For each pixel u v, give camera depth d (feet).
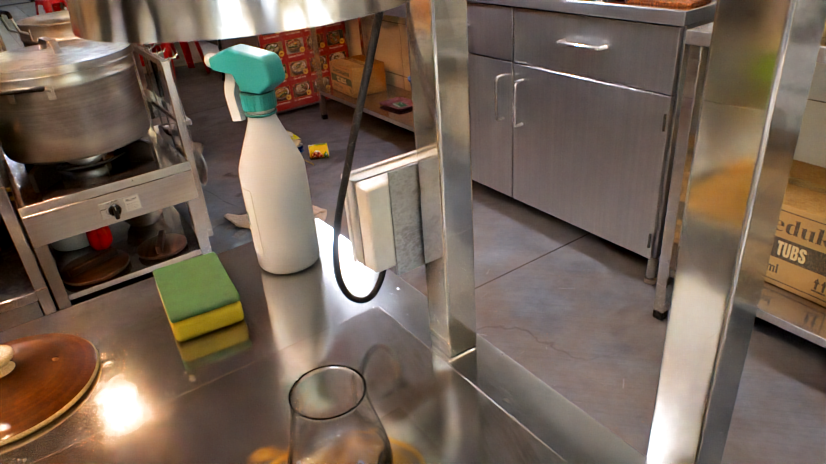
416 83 1.409
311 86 13.281
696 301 0.970
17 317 6.266
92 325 2.002
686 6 5.315
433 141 1.430
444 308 1.652
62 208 6.042
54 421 1.628
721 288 0.925
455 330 1.686
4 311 6.123
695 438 1.067
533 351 5.940
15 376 1.694
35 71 5.640
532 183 7.575
